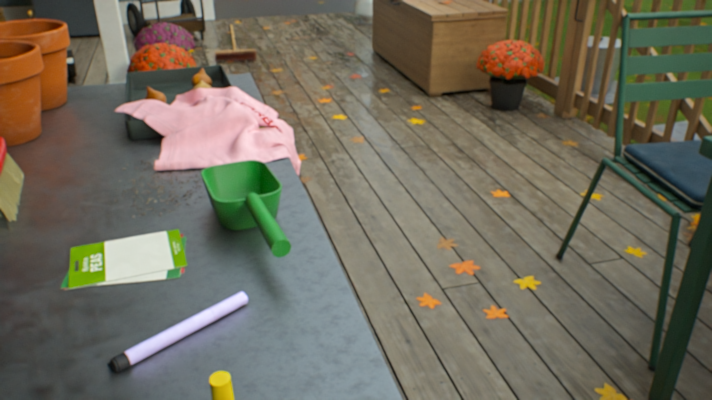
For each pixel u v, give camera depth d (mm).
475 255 2289
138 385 521
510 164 3017
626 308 2005
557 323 1938
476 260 2259
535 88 3866
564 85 3522
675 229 1647
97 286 648
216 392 343
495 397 1663
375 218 2541
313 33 5605
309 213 788
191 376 530
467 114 3661
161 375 532
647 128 2920
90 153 964
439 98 3931
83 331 584
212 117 988
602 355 1809
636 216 2548
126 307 616
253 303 621
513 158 3082
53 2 5257
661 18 1881
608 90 4004
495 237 2404
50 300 627
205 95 1062
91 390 517
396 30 4361
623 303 2029
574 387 1695
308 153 3149
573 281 2140
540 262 2246
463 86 3967
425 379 1723
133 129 997
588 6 3230
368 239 2418
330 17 6250
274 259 693
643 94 1934
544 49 3820
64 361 548
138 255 697
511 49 3522
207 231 748
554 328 1917
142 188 854
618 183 2824
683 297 1485
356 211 2596
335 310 610
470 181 2850
